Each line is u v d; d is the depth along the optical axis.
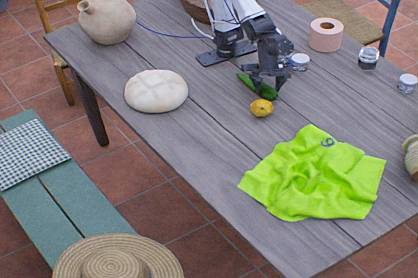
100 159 2.636
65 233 1.863
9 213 2.437
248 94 1.862
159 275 1.744
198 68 1.956
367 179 1.612
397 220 1.517
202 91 1.878
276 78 1.821
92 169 2.597
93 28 1.950
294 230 1.509
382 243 2.288
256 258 2.264
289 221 1.529
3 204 2.470
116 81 1.924
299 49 2.012
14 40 3.281
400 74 1.914
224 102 1.840
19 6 3.532
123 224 1.884
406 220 1.519
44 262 2.266
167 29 2.112
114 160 2.630
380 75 1.912
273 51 1.676
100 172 2.584
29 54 3.181
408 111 1.794
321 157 1.632
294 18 2.140
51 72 3.065
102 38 1.998
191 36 2.078
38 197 1.966
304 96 1.850
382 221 1.517
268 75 1.748
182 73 1.940
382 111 1.796
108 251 1.694
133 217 2.414
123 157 2.641
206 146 1.717
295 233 1.502
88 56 2.020
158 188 2.515
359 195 1.543
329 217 1.517
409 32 3.229
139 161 2.622
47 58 3.149
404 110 1.797
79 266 1.770
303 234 1.499
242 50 2.000
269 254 1.461
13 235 2.358
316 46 1.988
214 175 1.642
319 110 1.806
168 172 2.575
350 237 1.491
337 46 1.990
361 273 2.197
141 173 2.575
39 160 2.042
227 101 1.843
